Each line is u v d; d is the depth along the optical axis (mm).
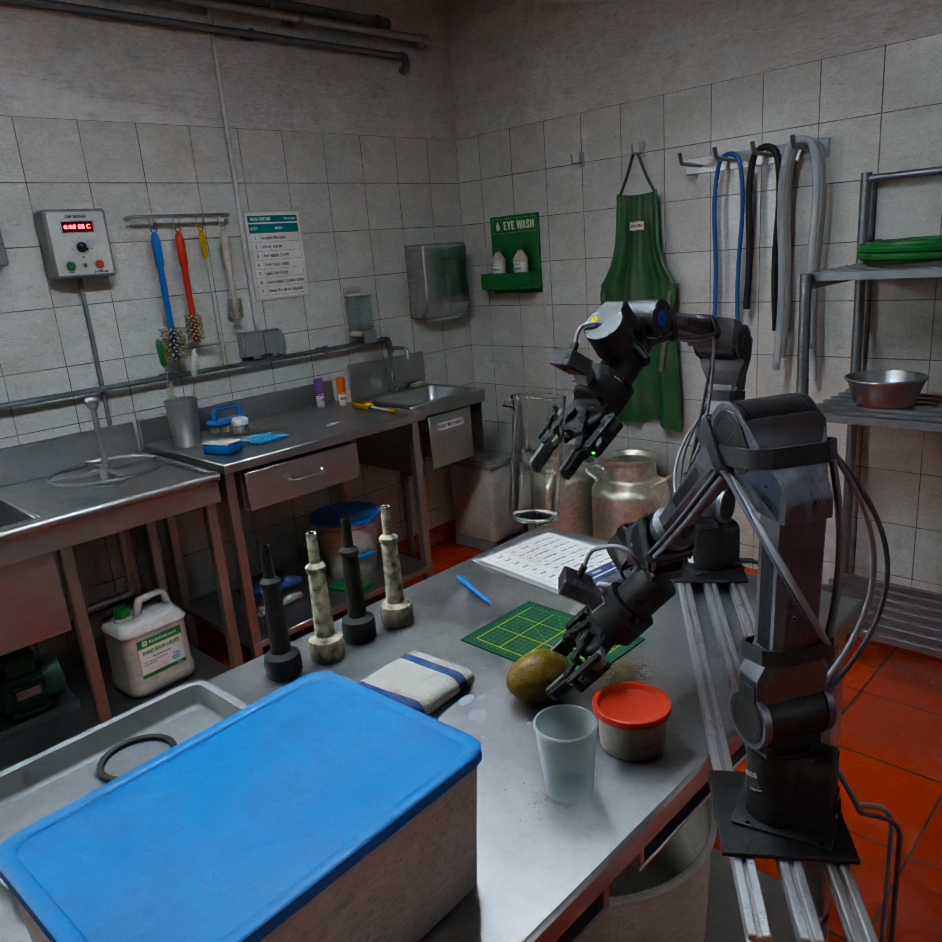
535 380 3863
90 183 2677
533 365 3847
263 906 585
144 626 2508
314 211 3321
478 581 1514
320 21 3113
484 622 1346
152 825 681
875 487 2860
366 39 3390
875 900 1762
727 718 1027
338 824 664
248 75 3029
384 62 3473
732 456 728
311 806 688
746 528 3263
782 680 749
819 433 715
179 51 2830
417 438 3127
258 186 3122
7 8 2438
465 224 3927
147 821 686
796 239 2836
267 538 3376
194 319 2913
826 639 718
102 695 2352
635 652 1209
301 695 867
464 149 3811
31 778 995
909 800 2054
